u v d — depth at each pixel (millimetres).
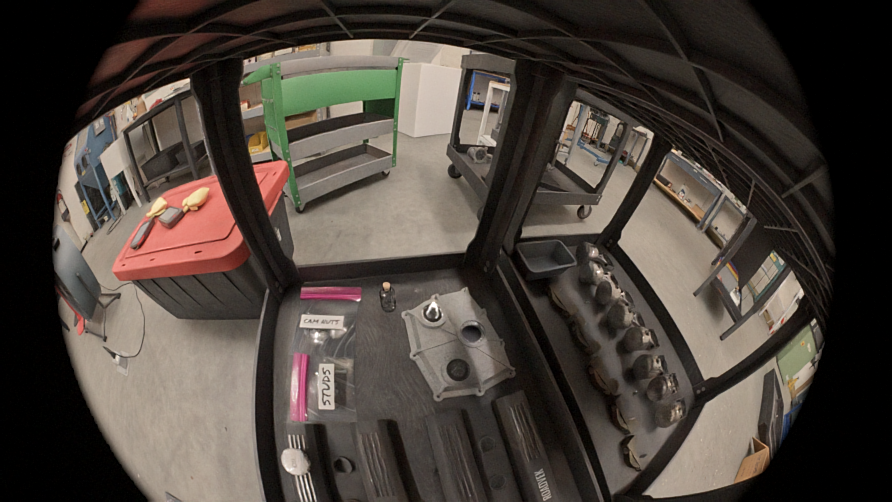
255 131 1499
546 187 1249
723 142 86
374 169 1278
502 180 498
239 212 329
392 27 187
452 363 437
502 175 488
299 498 158
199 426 236
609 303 611
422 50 1847
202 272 329
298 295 533
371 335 497
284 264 492
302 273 543
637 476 206
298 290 544
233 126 240
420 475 278
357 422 313
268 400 308
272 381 350
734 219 1624
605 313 625
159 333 355
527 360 488
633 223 1593
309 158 1571
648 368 403
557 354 448
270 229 412
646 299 679
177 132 973
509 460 307
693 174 2104
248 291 477
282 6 70
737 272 866
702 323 799
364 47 1369
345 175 1130
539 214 1360
